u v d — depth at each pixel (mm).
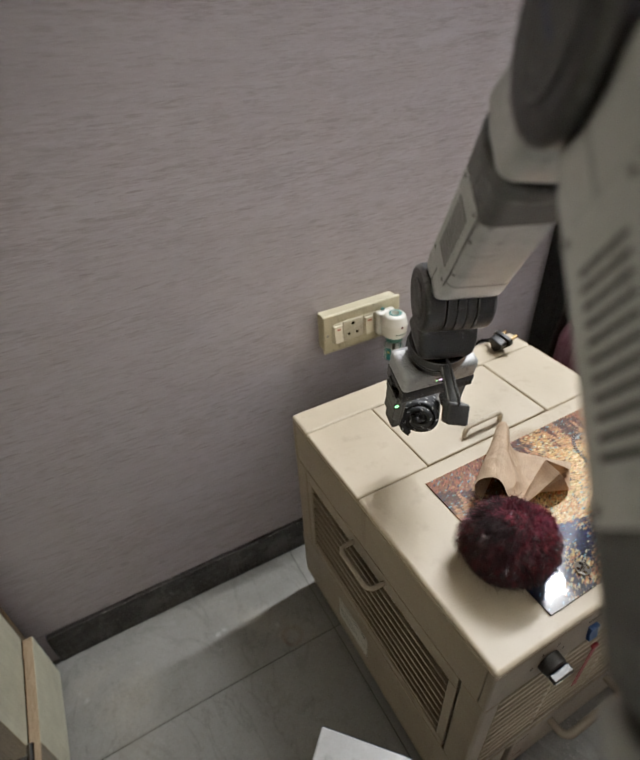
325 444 894
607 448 175
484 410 950
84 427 901
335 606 1136
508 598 660
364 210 944
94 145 687
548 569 624
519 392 987
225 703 1091
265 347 1000
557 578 676
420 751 935
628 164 169
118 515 1043
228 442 1083
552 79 205
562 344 1314
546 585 669
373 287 1052
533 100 222
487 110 959
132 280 806
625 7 171
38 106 638
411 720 922
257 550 1308
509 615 643
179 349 911
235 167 791
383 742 1025
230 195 810
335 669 1137
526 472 819
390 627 861
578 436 881
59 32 612
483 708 647
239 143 775
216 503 1163
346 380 1157
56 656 1172
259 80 743
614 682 165
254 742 1034
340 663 1146
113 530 1057
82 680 1140
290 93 773
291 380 1077
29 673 980
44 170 675
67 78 637
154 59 669
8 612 1037
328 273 980
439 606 662
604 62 181
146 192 748
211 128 745
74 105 654
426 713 851
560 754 1002
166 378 929
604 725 171
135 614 1210
